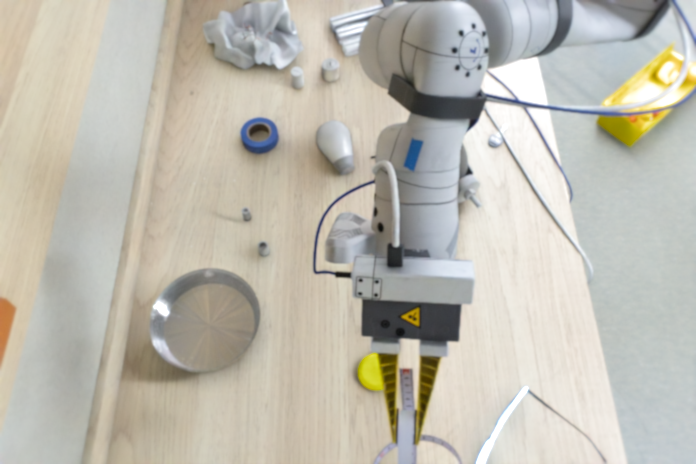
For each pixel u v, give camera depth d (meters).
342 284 0.910
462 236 0.950
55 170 0.617
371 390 0.834
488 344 0.866
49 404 0.664
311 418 0.816
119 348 0.837
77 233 0.738
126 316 0.865
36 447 0.635
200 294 0.889
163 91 1.057
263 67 1.120
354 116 1.065
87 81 0.698
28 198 0.563
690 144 2.154
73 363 0.725
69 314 0.715
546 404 0.794
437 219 0.498
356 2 1.203
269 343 0.866
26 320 0.558
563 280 0.914
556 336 0.872
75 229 0.733
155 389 0.834
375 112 1.069
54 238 0.679
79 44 0.677
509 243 0.944
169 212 0.970
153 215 0.967
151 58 1.037
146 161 0.961
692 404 1.715
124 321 0.857
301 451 0.795
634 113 0.484
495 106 1.076
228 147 1.032
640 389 1.735
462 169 0.935
